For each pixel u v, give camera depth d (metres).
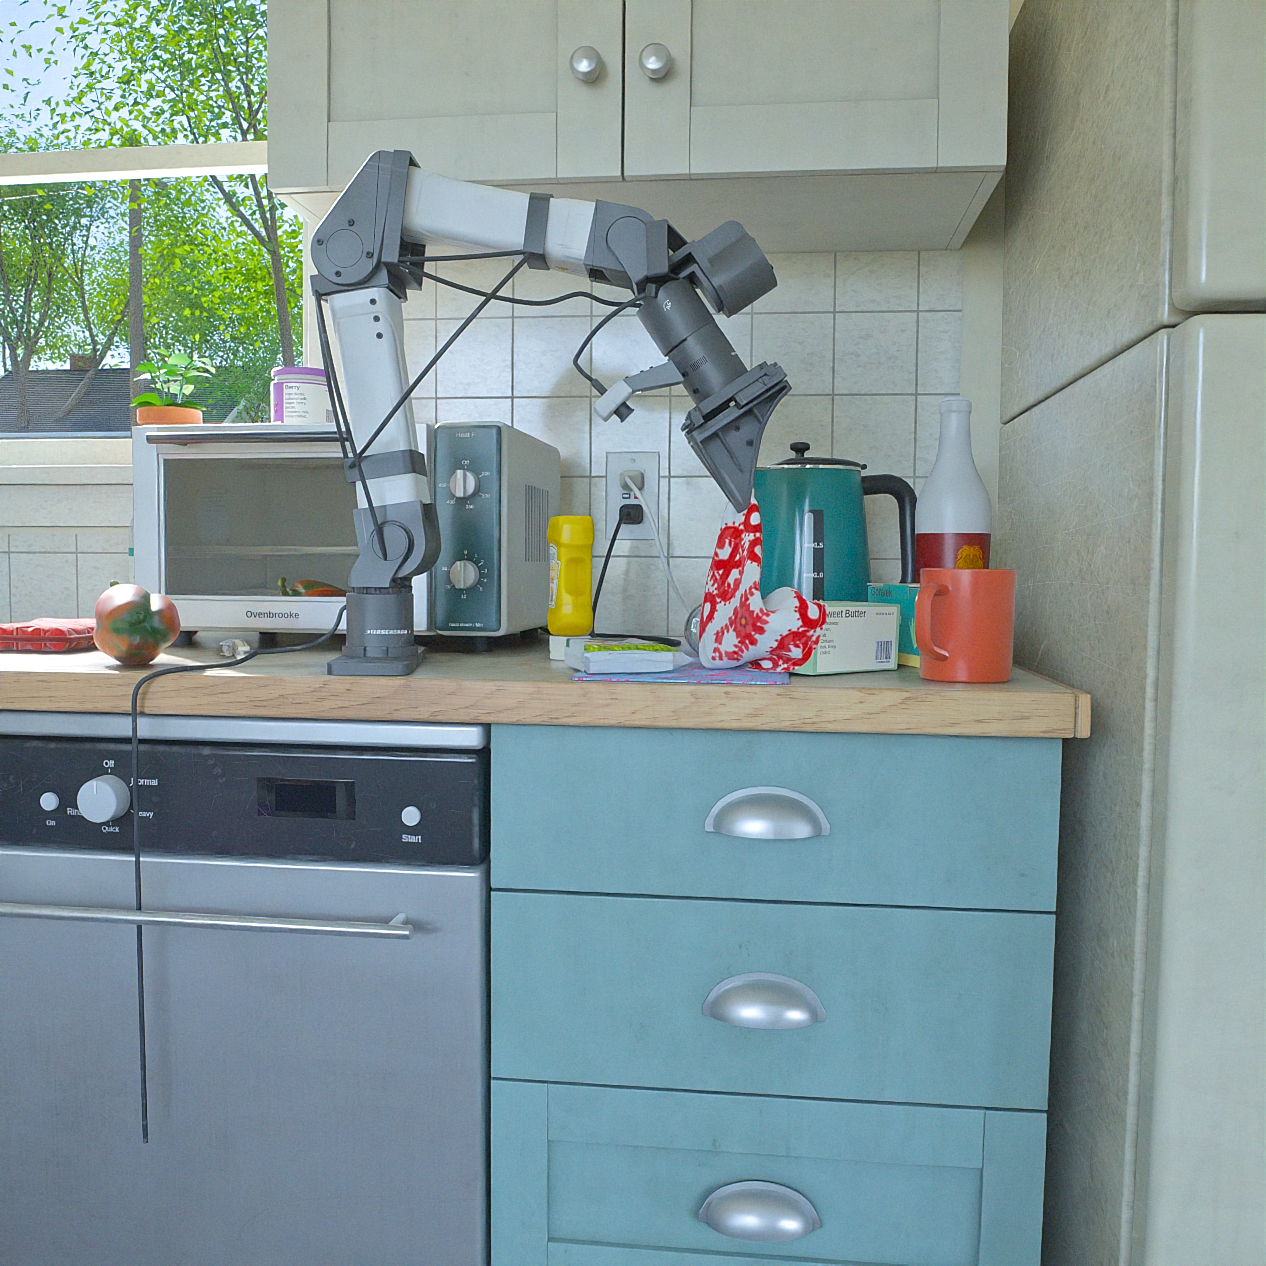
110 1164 1.041
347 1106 1.009
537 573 1.373
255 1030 1.015
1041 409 1.226
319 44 1.248
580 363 1.551
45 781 1.021
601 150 1.218
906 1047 0.958
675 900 0.975
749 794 0.958
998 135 1.169
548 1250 1.008
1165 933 0.817
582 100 1.218
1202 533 0.791
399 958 0.995
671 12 1.201
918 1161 0.963
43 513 1.650
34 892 1.033
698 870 0.970
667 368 1.038
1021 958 0.942
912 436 1.505
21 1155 1.052
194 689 0.983
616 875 0.979
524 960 0.994
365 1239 1.015
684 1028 0.980
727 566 1.053
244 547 1.274
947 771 0.940
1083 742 1.039
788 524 1.297
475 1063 0.993
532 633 1.475
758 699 0.925
